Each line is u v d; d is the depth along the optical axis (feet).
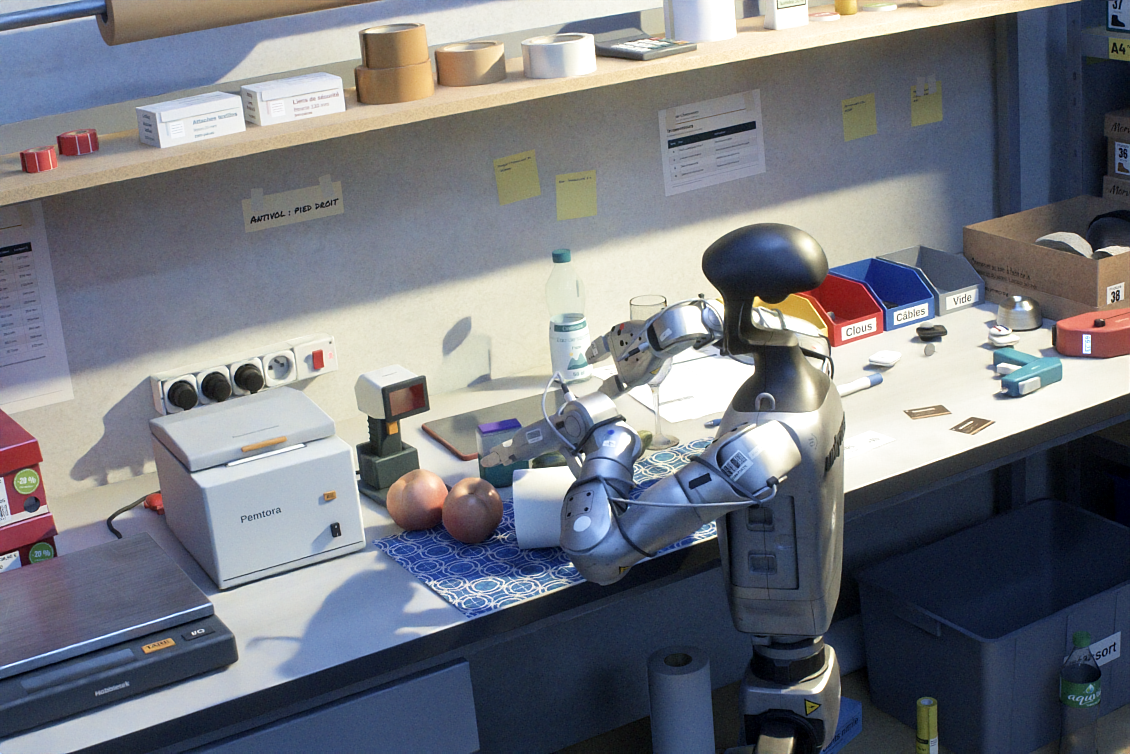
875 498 7.463
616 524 6.108
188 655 6.240
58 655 6.176
